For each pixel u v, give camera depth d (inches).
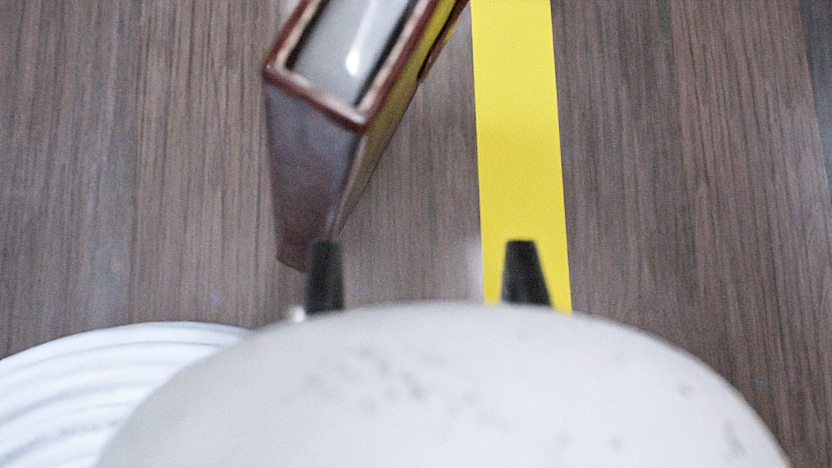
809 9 11.73
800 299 10.88
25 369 6.54
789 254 11.00
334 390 2.17
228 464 2.04
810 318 10.85
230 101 9.71
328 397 2.15
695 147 11.04
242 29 9.95
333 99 3.42
